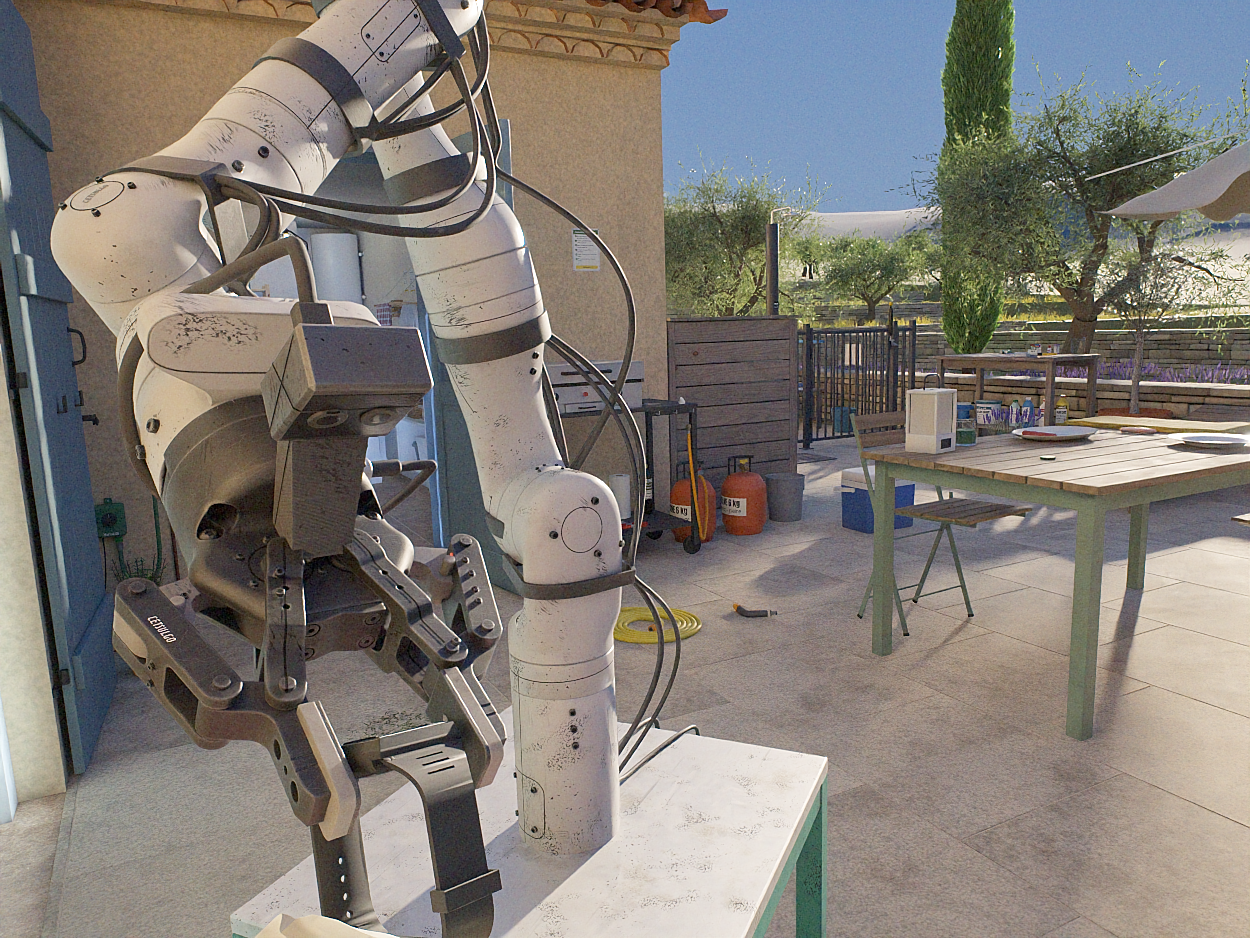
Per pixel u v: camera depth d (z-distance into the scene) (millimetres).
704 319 5313
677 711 2801
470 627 332
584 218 4836
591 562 736
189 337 326
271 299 347
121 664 3371
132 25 3763
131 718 2881
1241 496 5728
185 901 1929
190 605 303
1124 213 5212
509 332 687
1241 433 3265
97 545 3015
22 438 2400
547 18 4379
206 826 2225
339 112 543
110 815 2292
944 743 2534
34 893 1975
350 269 10343
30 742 2367
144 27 3784
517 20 4353
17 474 2274
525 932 670
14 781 2360
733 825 805
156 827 2228
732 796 854
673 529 4988
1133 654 3146
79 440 2887
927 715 2716
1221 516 5194
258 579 314
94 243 423
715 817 819
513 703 776
